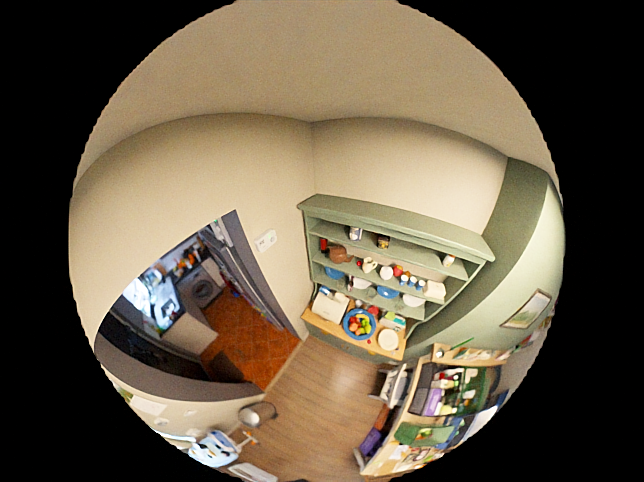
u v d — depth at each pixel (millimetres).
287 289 939
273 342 1682
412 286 747
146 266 194
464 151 322
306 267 1124
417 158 487
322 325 1182
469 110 108
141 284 1028
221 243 867
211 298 2120
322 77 175
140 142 98
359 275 875
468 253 393
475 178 346
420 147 449
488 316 294
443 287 625
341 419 750
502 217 261
